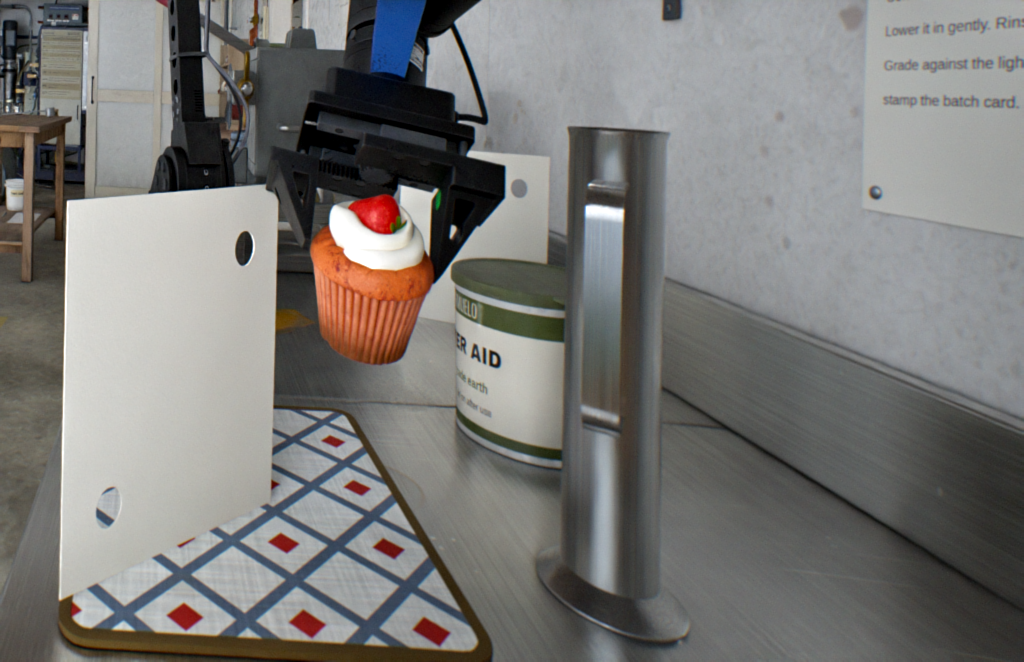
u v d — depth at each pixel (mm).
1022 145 509
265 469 528
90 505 434
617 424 402
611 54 954
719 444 666
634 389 432
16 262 5566
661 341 438
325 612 421
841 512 571
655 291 434
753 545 519
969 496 504
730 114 750
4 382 3369
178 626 406
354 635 405
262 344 523
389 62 467
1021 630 463
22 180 6382
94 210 432
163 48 8329
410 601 434
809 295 658
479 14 1379
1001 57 521
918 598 481
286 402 714
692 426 703
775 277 693
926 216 564
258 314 520
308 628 408
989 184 526
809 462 615
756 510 563
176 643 393
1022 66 510
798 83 673
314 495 543
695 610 449
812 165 657
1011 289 515
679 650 416
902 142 582
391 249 426
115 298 443
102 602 422
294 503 531
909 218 577
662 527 532
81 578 431
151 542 463
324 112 468
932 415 525
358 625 412
